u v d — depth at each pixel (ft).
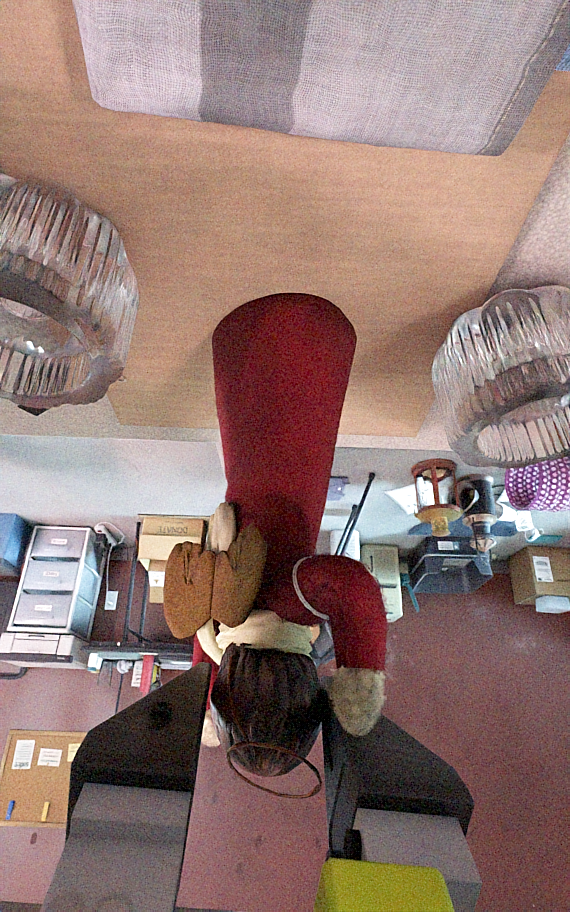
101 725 0.412
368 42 0.380
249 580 0.531
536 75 0.405
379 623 0.461
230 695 0.511
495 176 0.528
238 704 0.507
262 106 0.422
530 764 9.747
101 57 0.387
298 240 0.606
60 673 10.397
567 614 11.045
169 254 0.630
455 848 0.358
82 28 0.374
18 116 0.493
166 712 0.433
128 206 0.574
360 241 0.604
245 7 0.360
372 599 0.470
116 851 0.336
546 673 10.494
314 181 0.540
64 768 9.608
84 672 10.411
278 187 0.548
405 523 9.752
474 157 0.512
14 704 10.127
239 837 9.180
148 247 0.622
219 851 9.084
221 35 0.376
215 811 9.354
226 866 8.988
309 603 0.512
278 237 0.603
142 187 0.553
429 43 0.381
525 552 10.645
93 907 0.303
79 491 8.946
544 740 9.935
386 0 0.357
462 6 0.361
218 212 0.577
